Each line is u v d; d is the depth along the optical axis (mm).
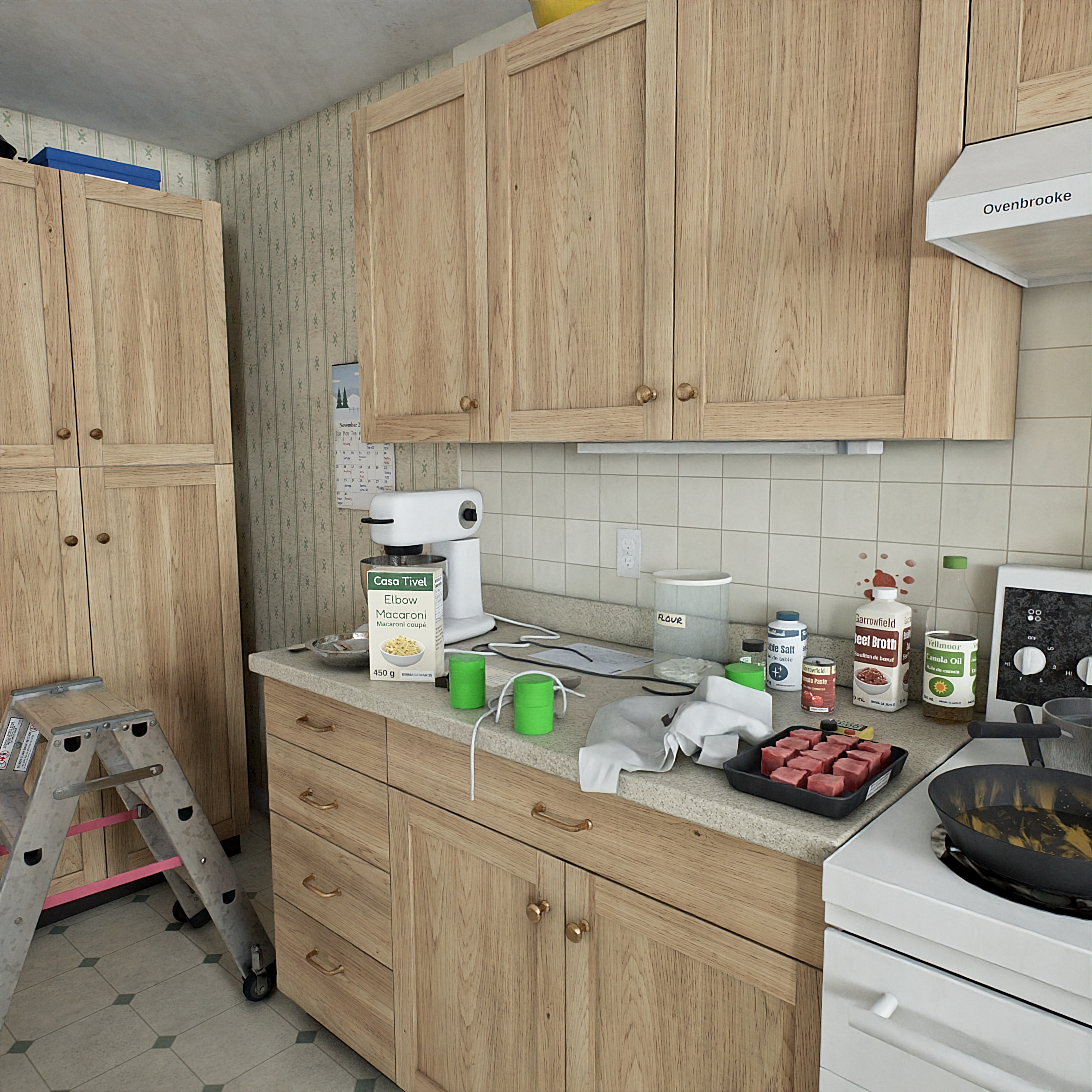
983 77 1100
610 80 1499
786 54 1281
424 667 1662
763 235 1332
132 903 2587
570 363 1617
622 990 1292
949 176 1067
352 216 2537
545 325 1651
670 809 1148
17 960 1794
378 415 2029
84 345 2360
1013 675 1353
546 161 1613
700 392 1423
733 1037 1164
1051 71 1057
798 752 1196
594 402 1586
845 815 1051
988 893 886
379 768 1655
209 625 2693
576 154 1564
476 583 2129
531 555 2159
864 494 1573
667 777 1184
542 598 2125
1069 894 865
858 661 1489
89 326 2366
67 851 2432
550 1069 1404
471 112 1723
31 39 2134
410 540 1935
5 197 2204
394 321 1958
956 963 872
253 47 2183
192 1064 1913
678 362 1447
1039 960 811
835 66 1234
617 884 1271
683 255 1422
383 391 2008
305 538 2865
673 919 1205
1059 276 1335
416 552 1970
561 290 1616
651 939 1246
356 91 2459
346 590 2730
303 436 2818
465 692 1490
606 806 1271
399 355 1957
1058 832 981
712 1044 1189
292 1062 1918
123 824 2534
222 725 2750
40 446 2299
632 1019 1284
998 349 1304
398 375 1965
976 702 1458
